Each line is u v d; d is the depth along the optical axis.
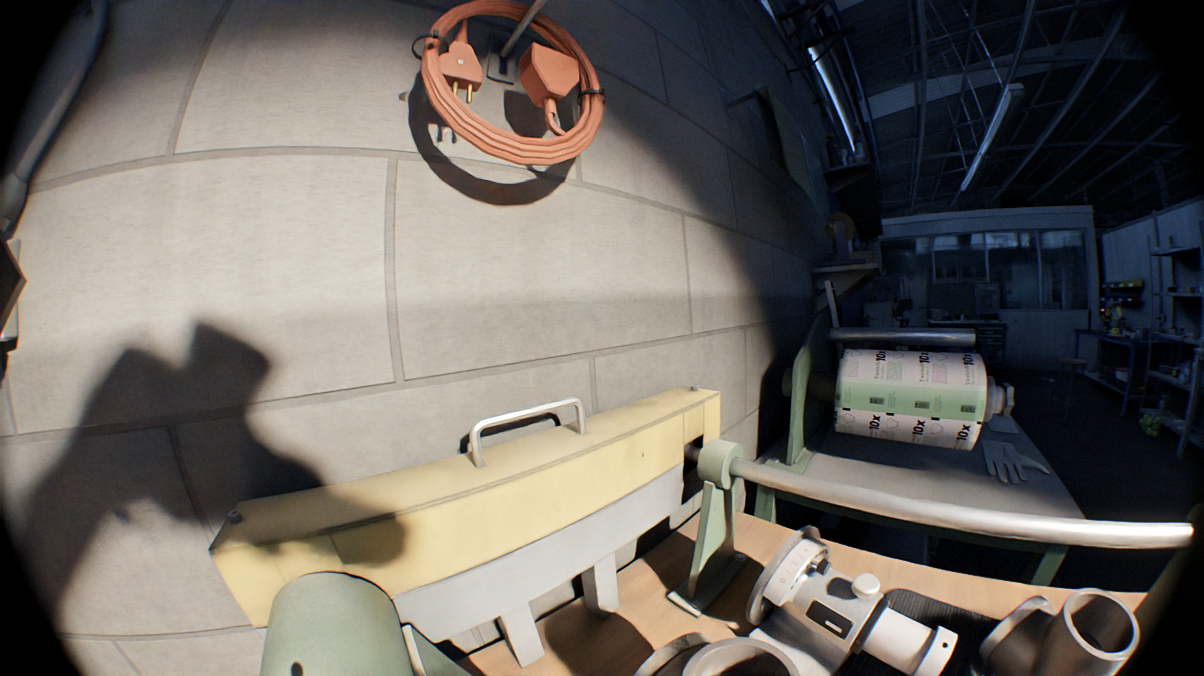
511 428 0.291
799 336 0.885
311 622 0.078
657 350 0.426
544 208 0.308
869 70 3.475
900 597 0.210
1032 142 3.394
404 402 0.227
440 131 0.232
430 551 0.164
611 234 0.368
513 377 0.292
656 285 0.423
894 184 8.268
